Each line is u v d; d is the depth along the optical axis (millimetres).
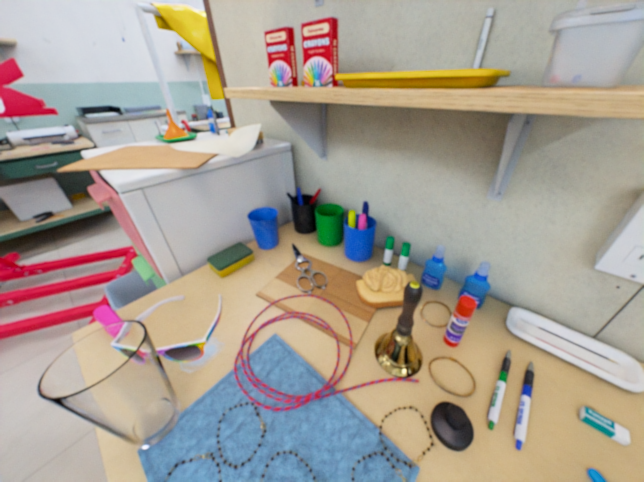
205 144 663
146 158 549
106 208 2058
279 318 462
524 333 409
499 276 483
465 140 424
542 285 439
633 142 303
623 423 314
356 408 333
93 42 2105
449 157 452
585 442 298
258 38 641
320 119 605
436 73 273
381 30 439
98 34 2110
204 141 710
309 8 512
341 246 659
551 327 425
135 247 722
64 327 1310
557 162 357
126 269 1520
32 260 1817
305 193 785
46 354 1179
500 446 296
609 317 393
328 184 697
